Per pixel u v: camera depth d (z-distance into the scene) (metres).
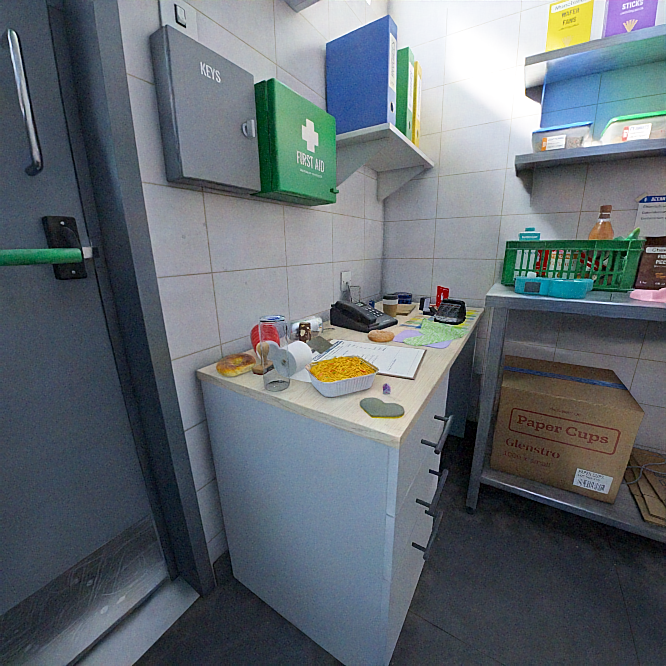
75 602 0.708
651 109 1.010
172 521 0.858
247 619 0.838
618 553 0.988
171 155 0.617
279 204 0.951
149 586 0.879
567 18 0.952
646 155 1.025
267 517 0.752
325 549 0.655
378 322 1.084
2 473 0.573
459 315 1.157
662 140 0.860
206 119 0.637
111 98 0.535
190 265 0.722
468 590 0.903
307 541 0.684
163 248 0.661
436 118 1.388
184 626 0.819
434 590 0.907
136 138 0.583
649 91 1.000
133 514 0.816
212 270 0.776
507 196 1.316
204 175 0.652
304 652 0.763
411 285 1.652
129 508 0.805
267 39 0.817
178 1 0.596
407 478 0.565
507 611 0.841
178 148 0.601
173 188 0.661
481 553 1.018
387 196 1.604
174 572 0.937
